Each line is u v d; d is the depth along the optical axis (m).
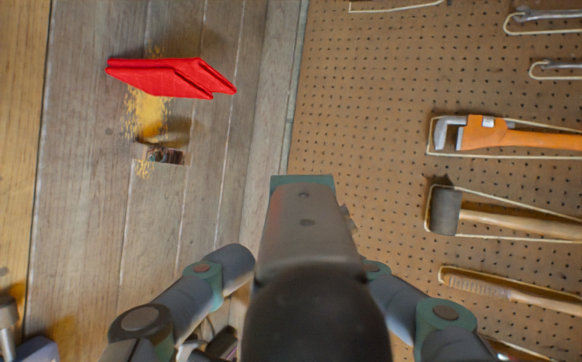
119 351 0.067
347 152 0.788
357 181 0.779
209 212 0.749
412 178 0.732
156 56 0.534
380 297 0.092
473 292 0.634
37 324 0.414
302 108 0.831
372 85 0.765
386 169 0.753
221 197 0.789
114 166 0.488
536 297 0.610
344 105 0.790
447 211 0.639
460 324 0.075
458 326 0.074
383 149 0.781
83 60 0.421
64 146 0.413
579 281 0.622
